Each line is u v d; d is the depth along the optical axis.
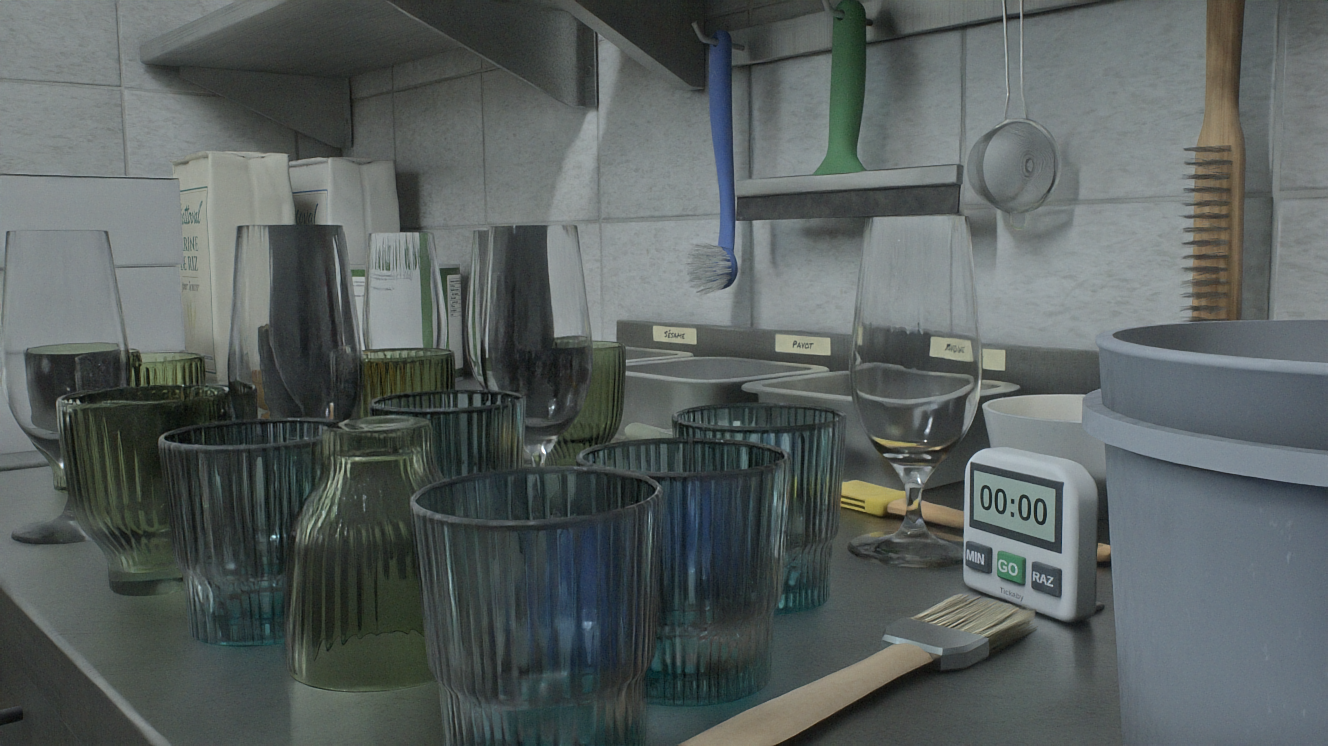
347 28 1.409
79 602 0.581
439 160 1.625
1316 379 0.296
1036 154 0.860
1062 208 0.899
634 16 1.132
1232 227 0.758
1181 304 0.833
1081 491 0.521
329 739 0.415
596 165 1.349
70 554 0.674
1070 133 0.889
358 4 1.272
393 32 1.439
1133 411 0.354
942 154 0.980
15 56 1.559
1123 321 0.868
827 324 1.094
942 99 0.976
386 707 0.443
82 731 0.499
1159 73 0.833
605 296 1.355
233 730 0.424
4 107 1.556
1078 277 0.893
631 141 1.296
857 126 0.993
